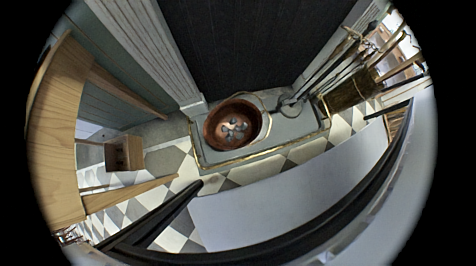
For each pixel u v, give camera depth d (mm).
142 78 392
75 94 119
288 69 608
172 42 256
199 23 247
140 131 774
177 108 776
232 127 735
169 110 762
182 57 361
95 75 193
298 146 748
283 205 467
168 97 614
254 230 445
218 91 694
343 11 163
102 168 707
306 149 748
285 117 785
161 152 747
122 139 660
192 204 471
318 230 79
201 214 462
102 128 782
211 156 739
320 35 329
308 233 79
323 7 182
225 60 448
